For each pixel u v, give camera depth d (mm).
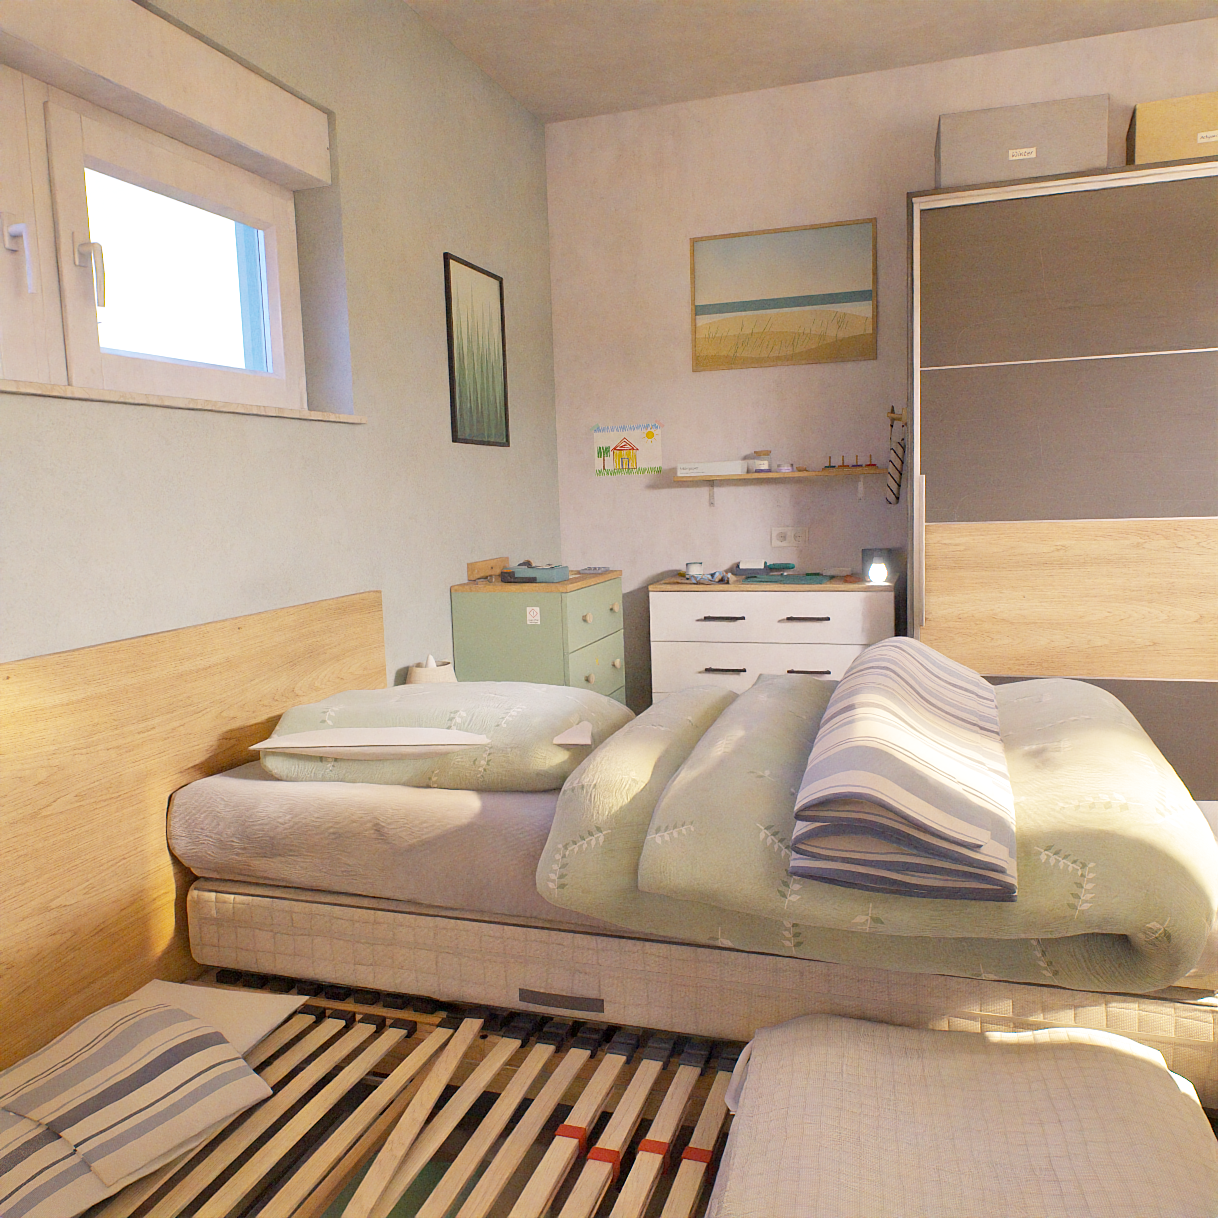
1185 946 1383
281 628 2523
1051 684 2295
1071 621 3252
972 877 1431
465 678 3479
